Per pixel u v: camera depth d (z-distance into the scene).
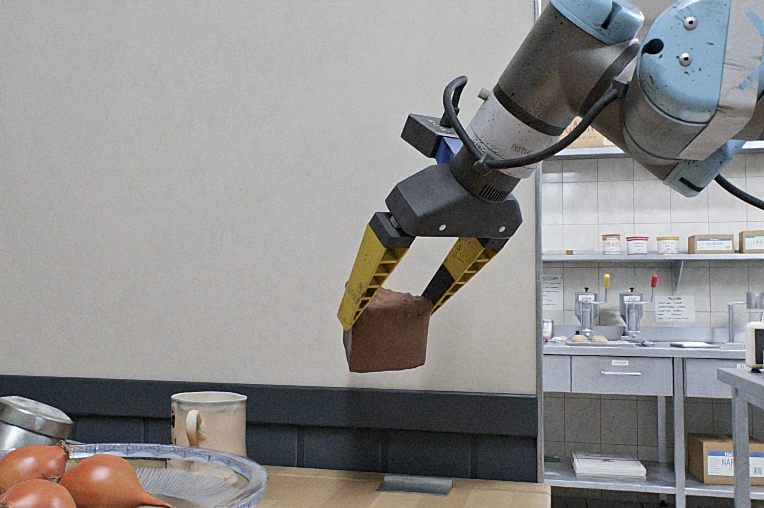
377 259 0.569
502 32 0.794
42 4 0.937
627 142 0.481
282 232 0.837
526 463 0.757
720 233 4.065
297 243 0.832
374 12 0.830
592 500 4.069
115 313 0.880
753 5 0.344
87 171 0.904
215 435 0.643
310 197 0.832
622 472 3.568
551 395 4.216
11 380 0.899
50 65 0.927
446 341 0.784
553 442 4.195
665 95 0.353
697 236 3.878
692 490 3.404
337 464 0.804
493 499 0.679
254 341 0.836
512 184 0.555
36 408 0.633
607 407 4.140
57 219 0.909
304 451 0.814
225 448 0.647
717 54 0.346
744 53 0.343
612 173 4.225
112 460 0.513
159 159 0.881
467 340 0.779
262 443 0.826
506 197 0.567
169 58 0.888
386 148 0.815
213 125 0.867
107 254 0.889
